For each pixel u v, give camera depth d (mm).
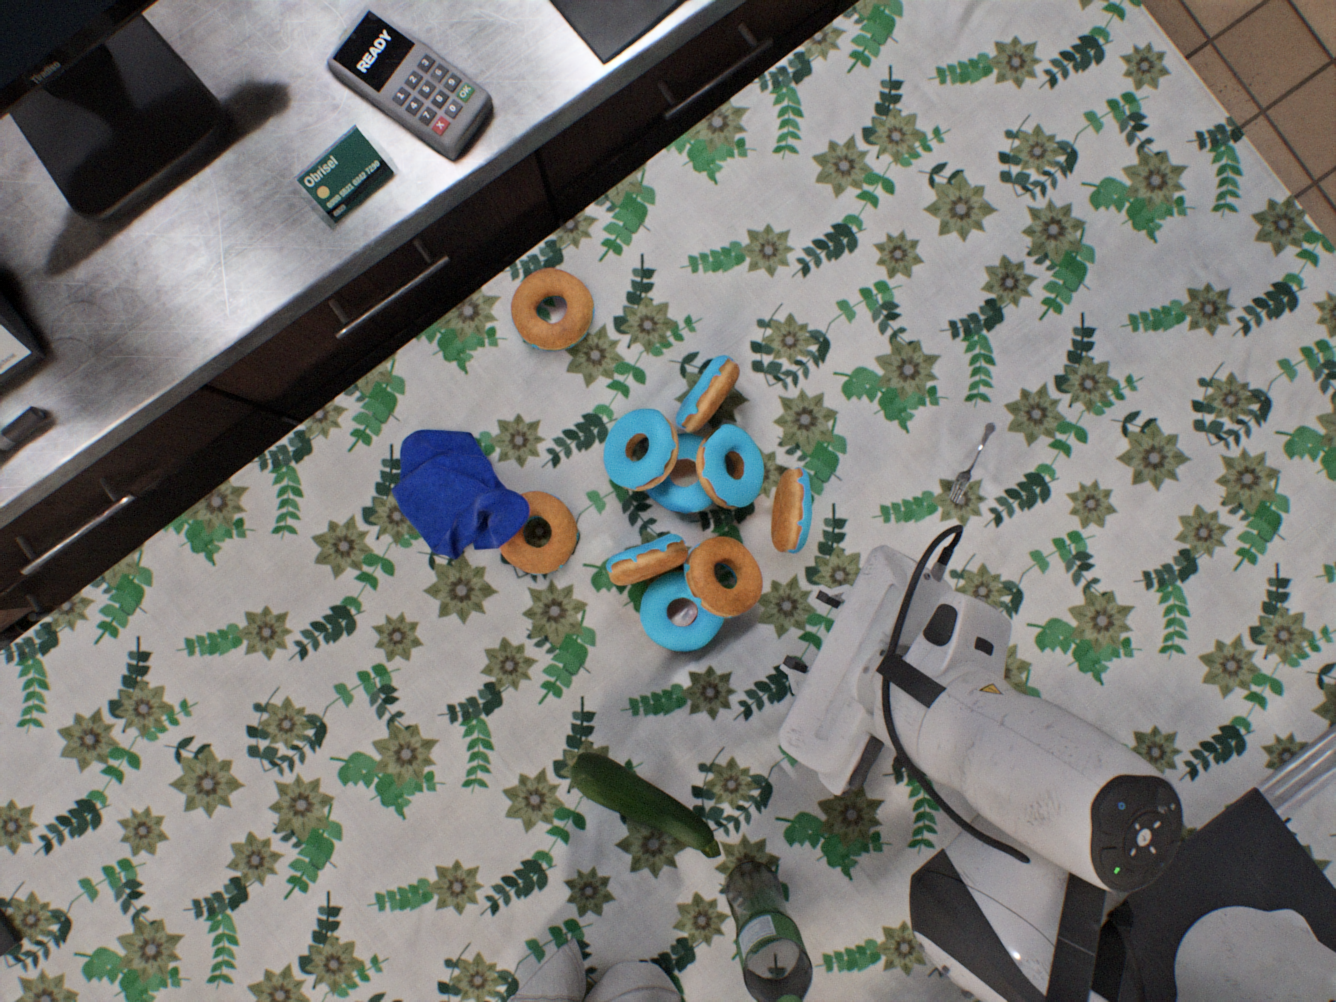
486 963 859
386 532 869
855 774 574
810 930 860
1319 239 876
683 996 858
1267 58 1663
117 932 860
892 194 877
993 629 537
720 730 864
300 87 792
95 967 859
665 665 866
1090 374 872
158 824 862
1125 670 866
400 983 858
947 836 862
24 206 789
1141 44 880
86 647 866
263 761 864
